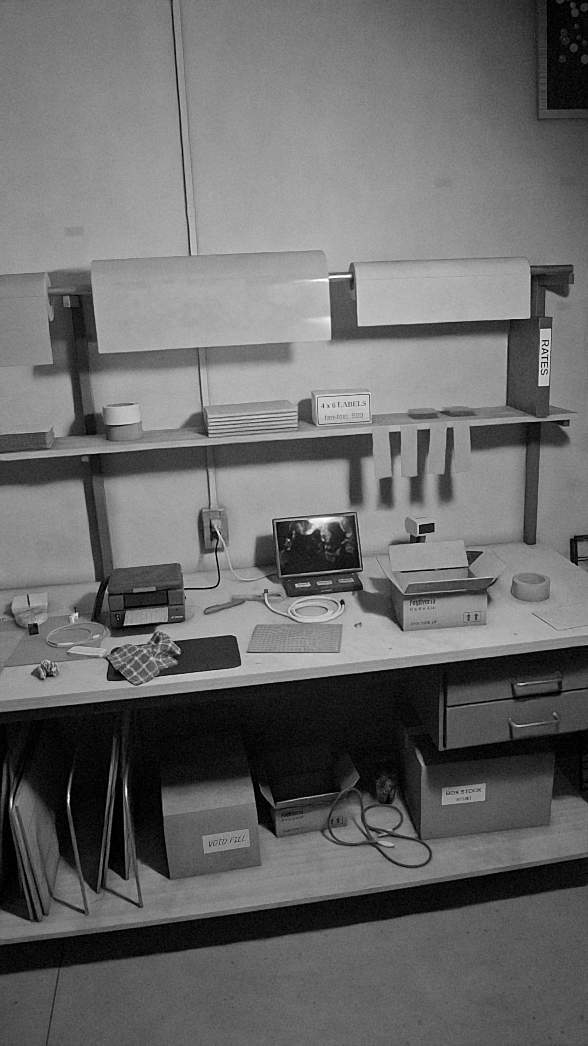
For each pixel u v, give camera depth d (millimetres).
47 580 2389
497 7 2120
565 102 2207
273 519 2297
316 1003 1907
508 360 2419
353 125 2154
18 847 1902
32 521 2331
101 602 2110
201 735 2420
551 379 2458
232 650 1884
